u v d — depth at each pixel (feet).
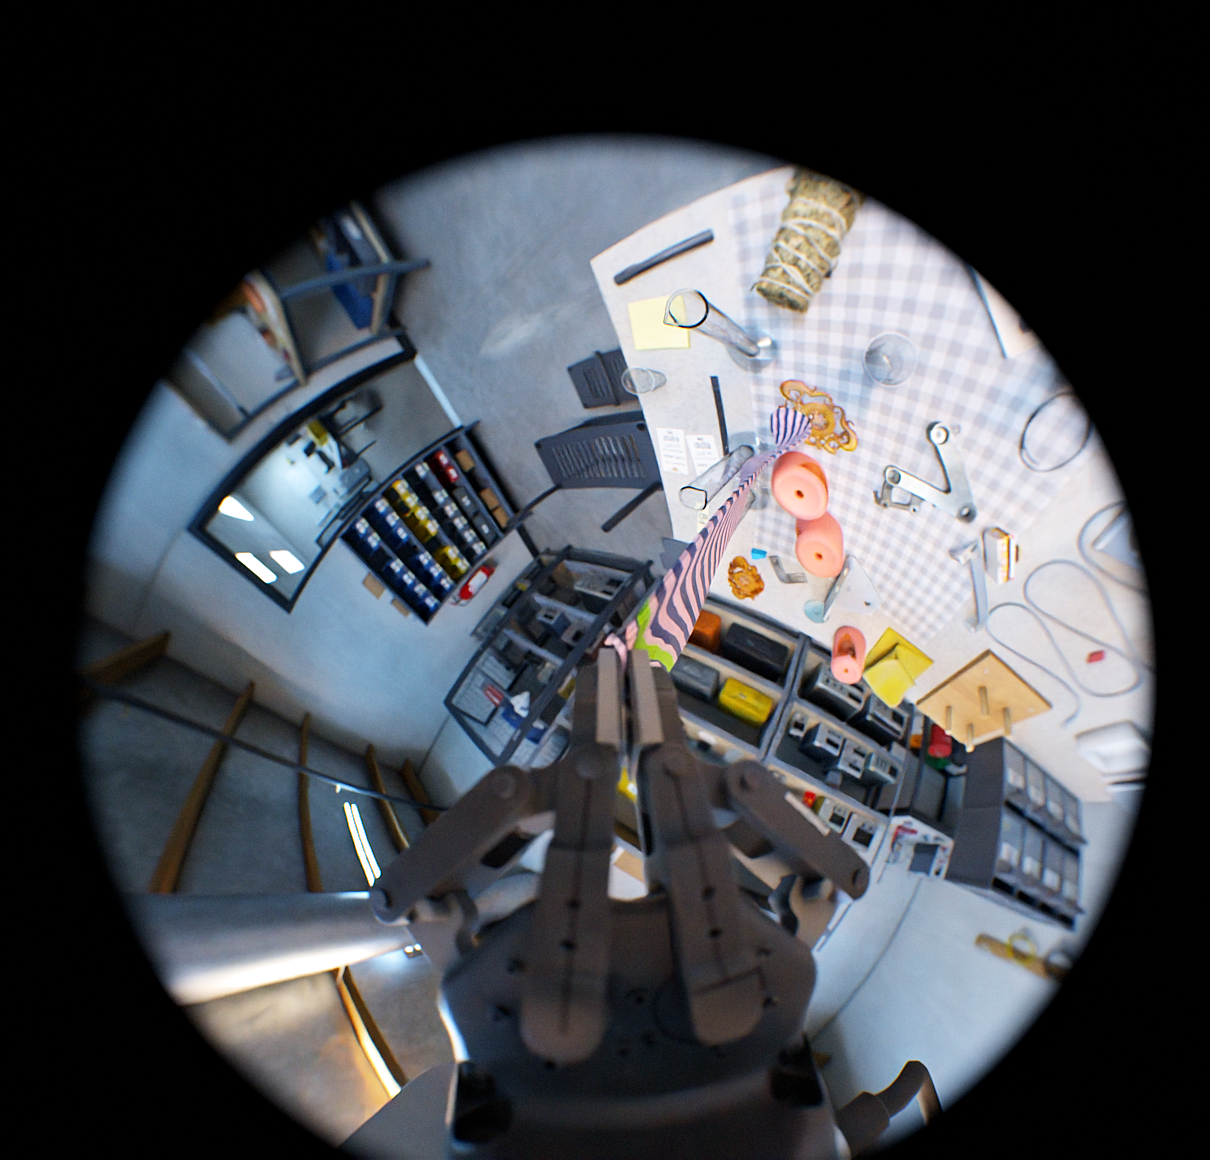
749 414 0.543
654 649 0.379
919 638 0.666
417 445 4.909
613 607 5.908
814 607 1.243
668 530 5.029
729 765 5.586
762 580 1.404
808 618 1.356
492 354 1.581
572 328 1.104
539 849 5.792
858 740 3.487
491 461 5.140
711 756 5.812
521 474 5.352
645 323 0.273
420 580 5.787
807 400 0.318
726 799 0.175
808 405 0.325
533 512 6.858
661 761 0.189
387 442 4.846
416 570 5.433
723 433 0.715
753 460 0.563
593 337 1.253
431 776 7.719
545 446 2.634
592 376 2.048
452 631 7.551
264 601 1.547
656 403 0.713
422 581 5.860
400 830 4.053
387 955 1.077
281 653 2.342
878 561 0.660
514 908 3.710
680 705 6.575
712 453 0.861
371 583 4.001
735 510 0.445
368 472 7.980
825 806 3.329
